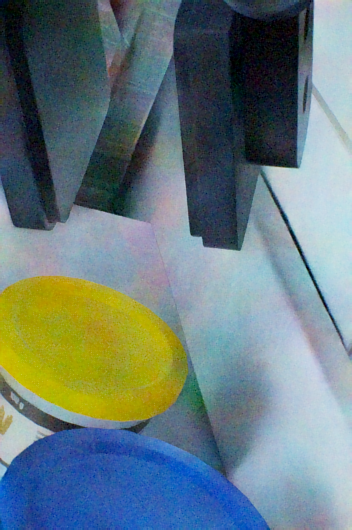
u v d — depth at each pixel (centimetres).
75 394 39.5
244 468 46.8
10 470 33.3
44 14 14.6
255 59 14.2
